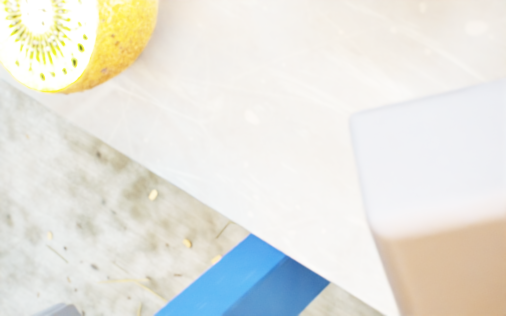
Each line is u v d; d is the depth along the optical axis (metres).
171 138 0.391
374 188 0.068
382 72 0.345
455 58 0.332
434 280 0.069
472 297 0.070
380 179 0.068
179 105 0.384
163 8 0.374
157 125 0.392
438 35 0.332
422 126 0.070
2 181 1.803
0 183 1.807
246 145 0.377
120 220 1.716
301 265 0.690
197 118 0.383
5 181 1.800
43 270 1.829
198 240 1.658
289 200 0.377
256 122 0.372
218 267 0.675
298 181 0.372
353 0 0.341
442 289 0.069
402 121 0.071
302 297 0.693
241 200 0.386
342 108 0.355
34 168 1.761
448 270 0.068
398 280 0.069
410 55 0.338
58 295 1.833
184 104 0.383
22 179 1.781
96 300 1.797
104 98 0.398
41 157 1.747
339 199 0.367
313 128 0.363
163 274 1.713
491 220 0.065
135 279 1.743
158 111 0.389
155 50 0.381
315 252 0.379
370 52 0.344
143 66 0.386
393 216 0.066
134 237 1.714
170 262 1.698
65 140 1.712
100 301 1.794
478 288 0.069
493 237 0.066
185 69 0.378
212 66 0.373
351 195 0.365
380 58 0.343
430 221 0.066
